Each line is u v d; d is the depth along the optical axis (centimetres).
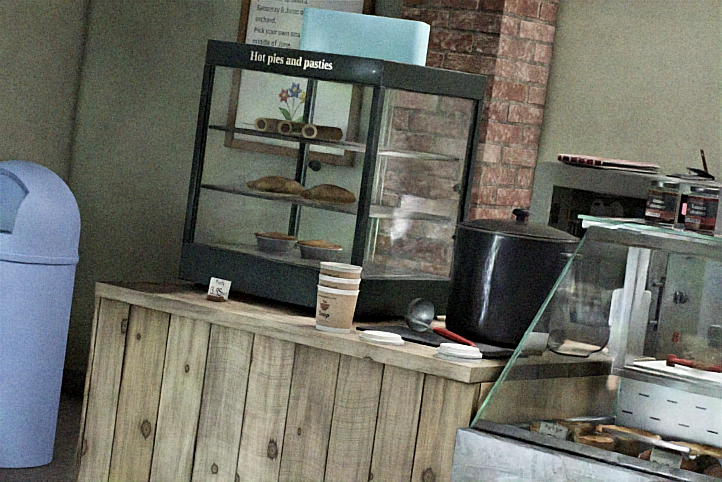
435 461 423.8
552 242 457.4
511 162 693.3
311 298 475.8
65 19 840.8
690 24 669.2
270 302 489.9
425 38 495.2
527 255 455.3
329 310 444.5
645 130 678.8
